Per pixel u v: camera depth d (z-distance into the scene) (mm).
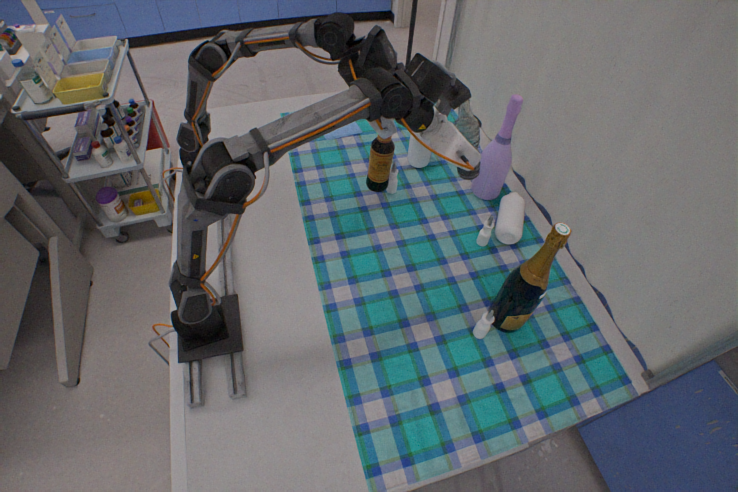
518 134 1177
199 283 642
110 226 1856
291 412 739
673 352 753
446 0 2860
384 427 732
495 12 1130
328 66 3305
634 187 791
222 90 2999
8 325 1266
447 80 625
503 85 1176
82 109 1303
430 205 1105
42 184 2264
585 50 834
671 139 685
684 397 969
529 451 1493
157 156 2129
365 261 973
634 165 774
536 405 769
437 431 731
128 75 3122
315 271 946
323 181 1140
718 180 614
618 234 852
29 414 1447
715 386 880
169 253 1998
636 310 830
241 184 537
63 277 1595
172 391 747
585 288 959
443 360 824
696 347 699
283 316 868
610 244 882
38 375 1546
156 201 1847
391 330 862
